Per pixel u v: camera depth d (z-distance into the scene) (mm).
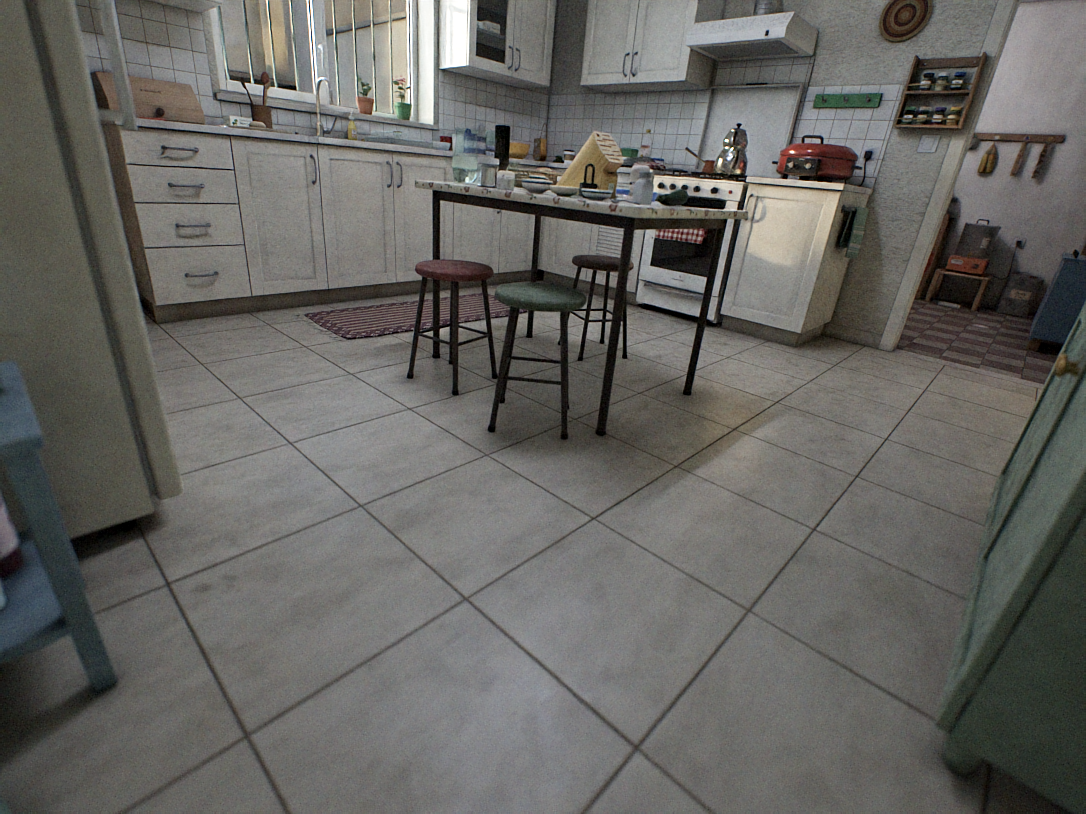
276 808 697
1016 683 713
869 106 2930
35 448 654
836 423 2078
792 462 1741
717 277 3206
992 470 1807
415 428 1744
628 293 3784
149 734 770
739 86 3331
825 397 2341
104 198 932
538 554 1217
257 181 2575
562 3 4135
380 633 976
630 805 738
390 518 1293
